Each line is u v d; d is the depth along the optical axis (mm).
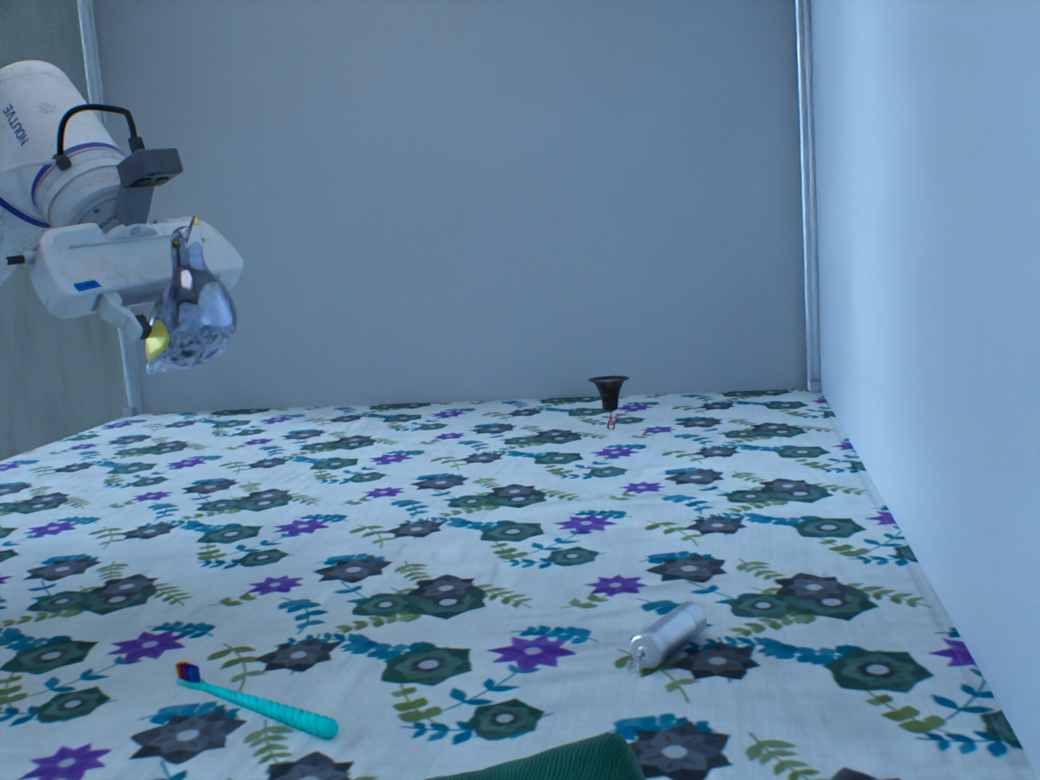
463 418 1688
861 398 1208
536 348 1811
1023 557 560
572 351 1799
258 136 1837
